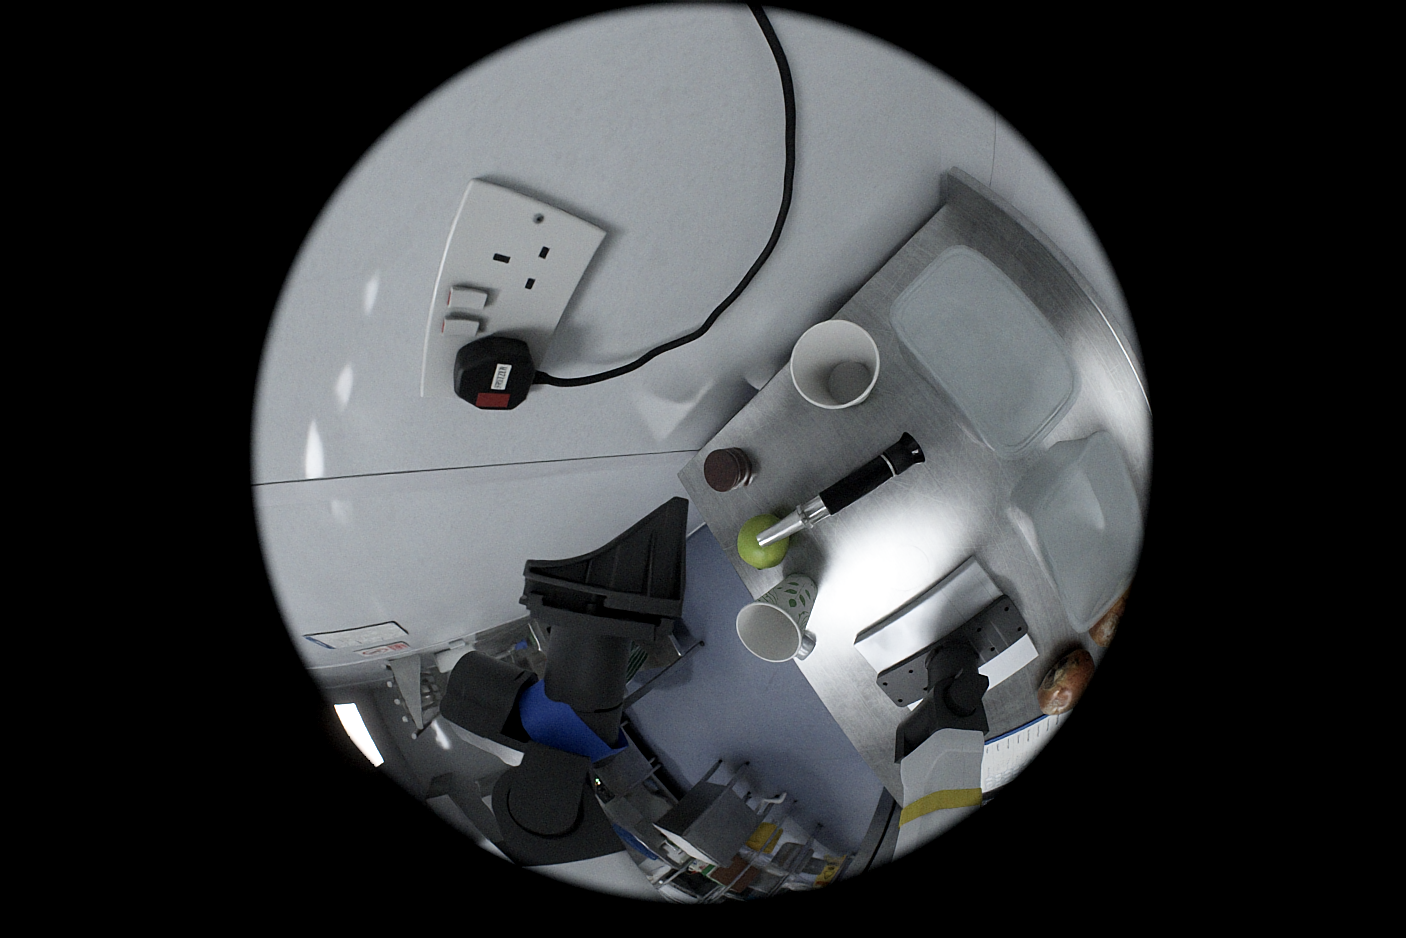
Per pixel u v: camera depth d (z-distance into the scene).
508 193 0.088
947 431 0.250
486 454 0.237
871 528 0.306
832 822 0.965
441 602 0.445
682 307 0.234
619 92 0.070
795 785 1.206
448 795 0.626
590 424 0.299
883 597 0.295
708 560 1.568
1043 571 0.170
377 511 0.182
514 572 0.542
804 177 0.163
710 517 0.449
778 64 0.065
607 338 0.218
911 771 0.103
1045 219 0.094
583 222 0.124
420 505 0.223
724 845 0.795
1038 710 0.114
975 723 0.104
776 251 0.226
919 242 0.238
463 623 0.670
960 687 0.142
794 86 0.087
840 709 0.318
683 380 0.328
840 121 0.117
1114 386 0.098
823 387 0.308
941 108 0.087
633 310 0.209
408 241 0.075
